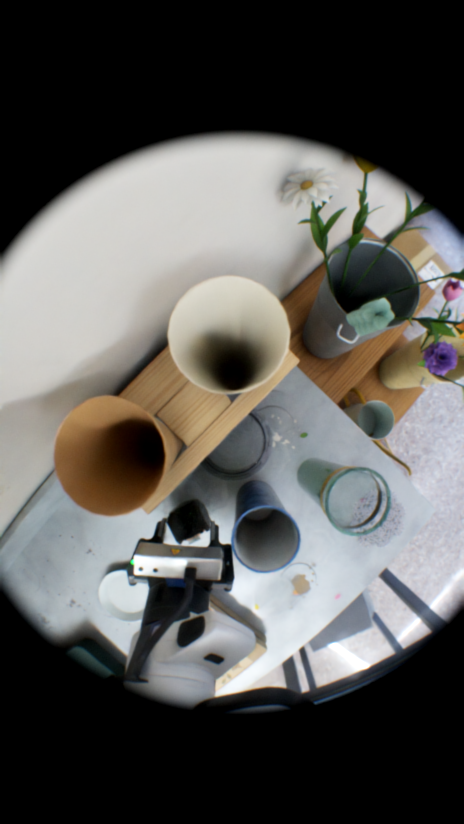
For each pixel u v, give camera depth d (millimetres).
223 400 298
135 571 245
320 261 598
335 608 420
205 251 244
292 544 278
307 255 489
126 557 424
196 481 429
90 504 191
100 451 238
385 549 424
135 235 167
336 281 464
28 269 124
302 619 419
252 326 244
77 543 425
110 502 203
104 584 412
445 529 1211
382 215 688
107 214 137
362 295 483
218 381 322
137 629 419
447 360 433
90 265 158
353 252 387
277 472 429
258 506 268
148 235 175
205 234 223
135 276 200
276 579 422
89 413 203
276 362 202
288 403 433
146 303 239
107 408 211
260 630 419
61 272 144
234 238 262
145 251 186
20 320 145
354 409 721
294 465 429
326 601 420
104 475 232
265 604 421
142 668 186
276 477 429
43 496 340
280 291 547
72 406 270
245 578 422
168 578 255
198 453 296
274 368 198
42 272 133
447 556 1205
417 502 426
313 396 433
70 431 196
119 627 419
